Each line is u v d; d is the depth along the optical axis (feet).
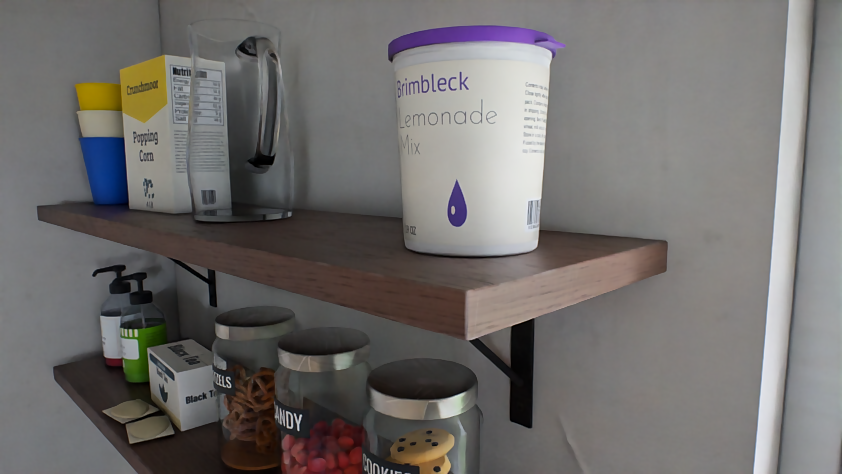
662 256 1.380
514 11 1.657
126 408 2.512
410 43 1.127
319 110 2.400
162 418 2.420
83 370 3.082
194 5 3.158
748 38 1.231
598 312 1.560
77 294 3.325
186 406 2.359
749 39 1.229
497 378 1.843
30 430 3.208
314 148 2.454
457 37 1.074
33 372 3.196
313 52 2.390
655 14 1.369
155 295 3.651
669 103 1.367
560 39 1.559
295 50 2.485
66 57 3.175
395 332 2.188
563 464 1.691
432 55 1.113
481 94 1.100
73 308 3.316
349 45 2.215
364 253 1.234
